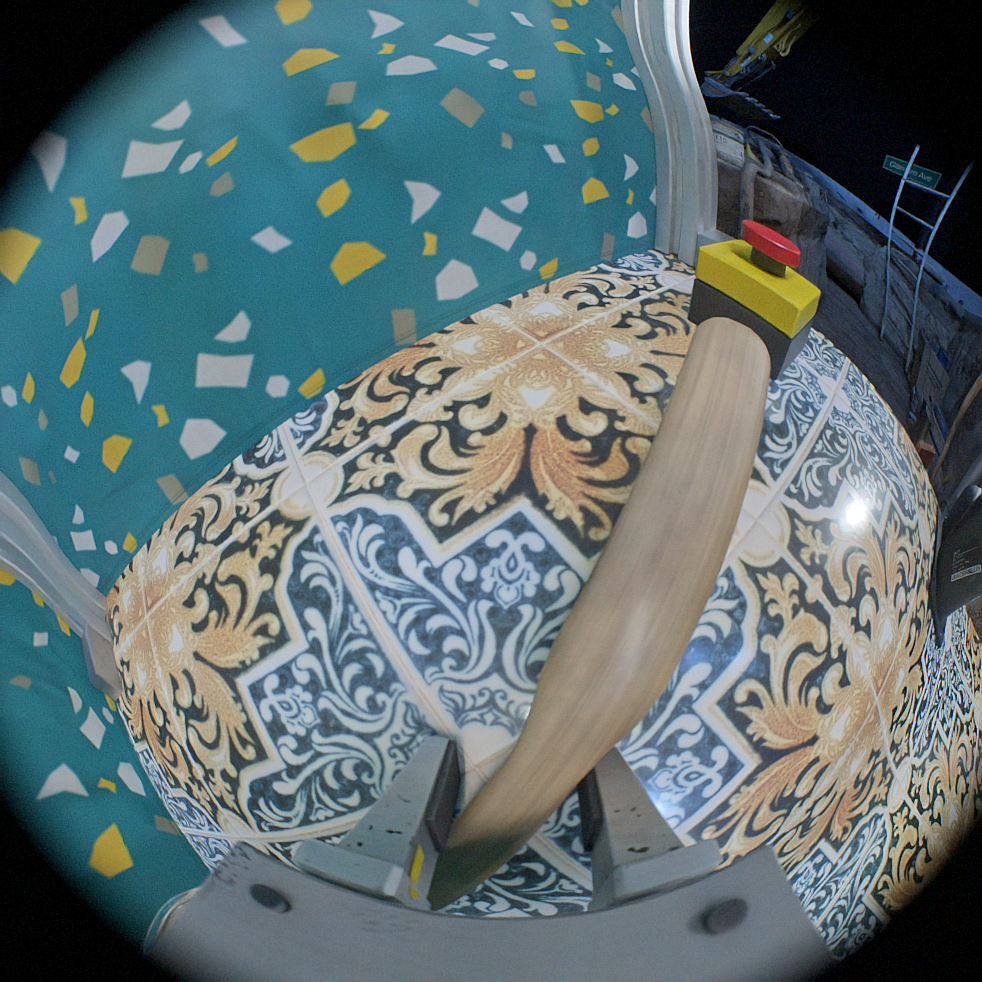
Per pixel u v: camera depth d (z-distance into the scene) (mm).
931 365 540
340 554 145
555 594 128
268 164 83
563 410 171
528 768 73
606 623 84
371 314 182
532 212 186
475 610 128
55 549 69
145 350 104
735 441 92
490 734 105
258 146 68
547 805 68
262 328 148
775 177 628
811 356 181
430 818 58
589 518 142
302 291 149
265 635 129
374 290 173
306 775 97
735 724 93
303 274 143
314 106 63
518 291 228
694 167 163
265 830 77
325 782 96
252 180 85
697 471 91
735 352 101
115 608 138
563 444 161
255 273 126
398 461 166
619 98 120
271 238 118
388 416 182
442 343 208
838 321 1482
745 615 113
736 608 115
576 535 139
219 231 95
